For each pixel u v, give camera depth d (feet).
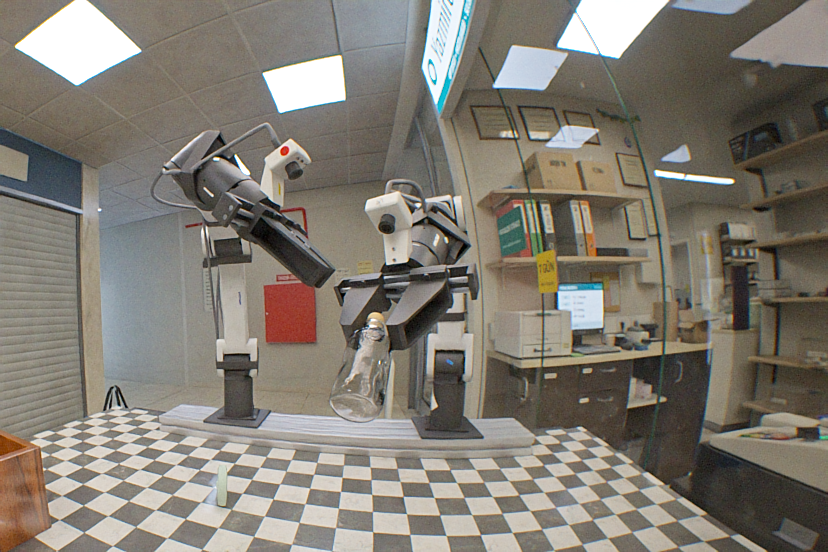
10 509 1.139
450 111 4.296
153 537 1.234
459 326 1.522
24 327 9.200
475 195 4.608
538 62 2.438
